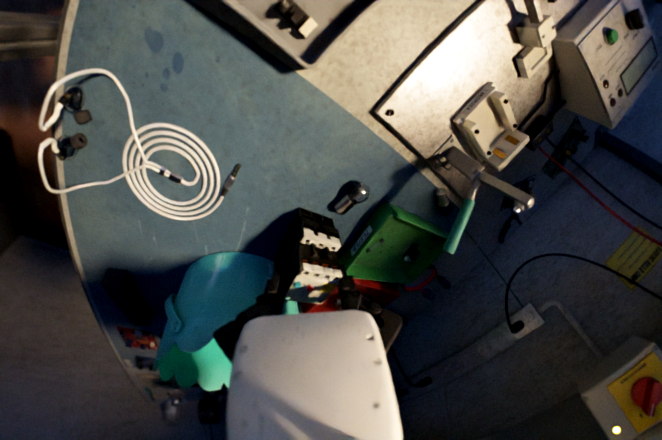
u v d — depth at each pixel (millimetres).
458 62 164
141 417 393
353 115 175
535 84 208
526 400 360
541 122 243
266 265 233
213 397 568
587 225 401
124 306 153
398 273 377
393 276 359
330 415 75
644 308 265
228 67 107
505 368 424
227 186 160
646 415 100
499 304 495
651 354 122
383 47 144
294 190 201
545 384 349
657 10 161
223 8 80
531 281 459
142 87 81
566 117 285
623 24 124
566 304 385
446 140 222
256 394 76
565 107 243
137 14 52
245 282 192
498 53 168
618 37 133
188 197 151
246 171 166
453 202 318
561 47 165
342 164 204
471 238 413
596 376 169
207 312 144
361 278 302
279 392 80
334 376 95
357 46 137
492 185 184
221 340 110
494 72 182
